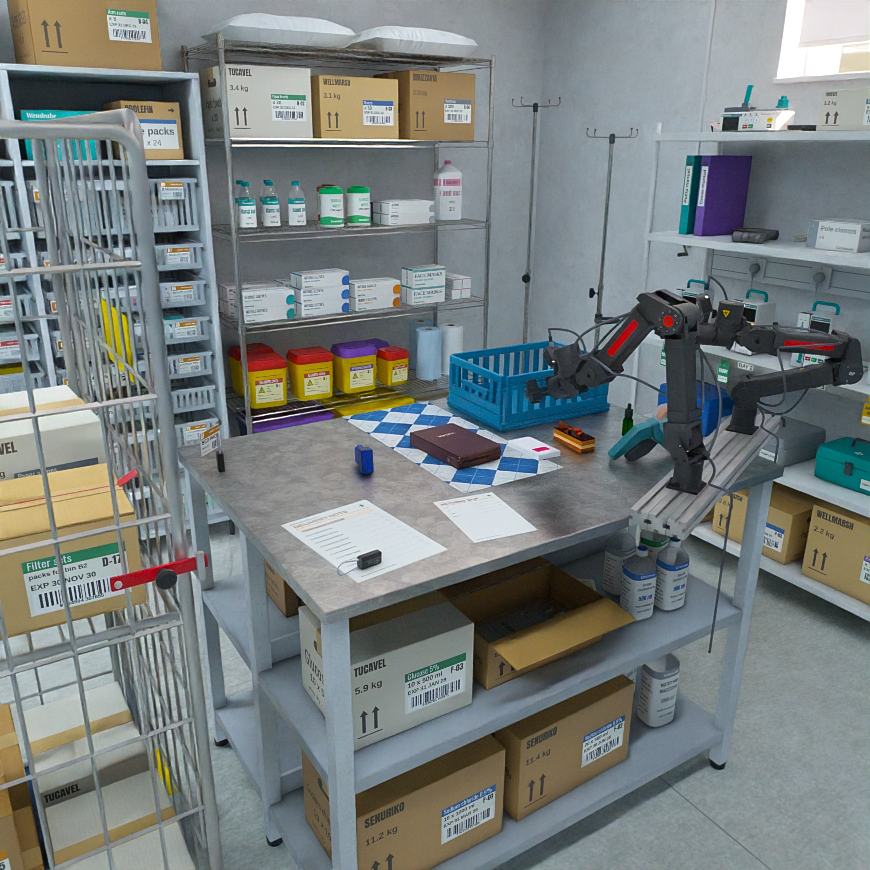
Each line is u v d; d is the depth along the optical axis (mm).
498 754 1839
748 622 2159
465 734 1681
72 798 1687
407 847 1763
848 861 2023
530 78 4375
